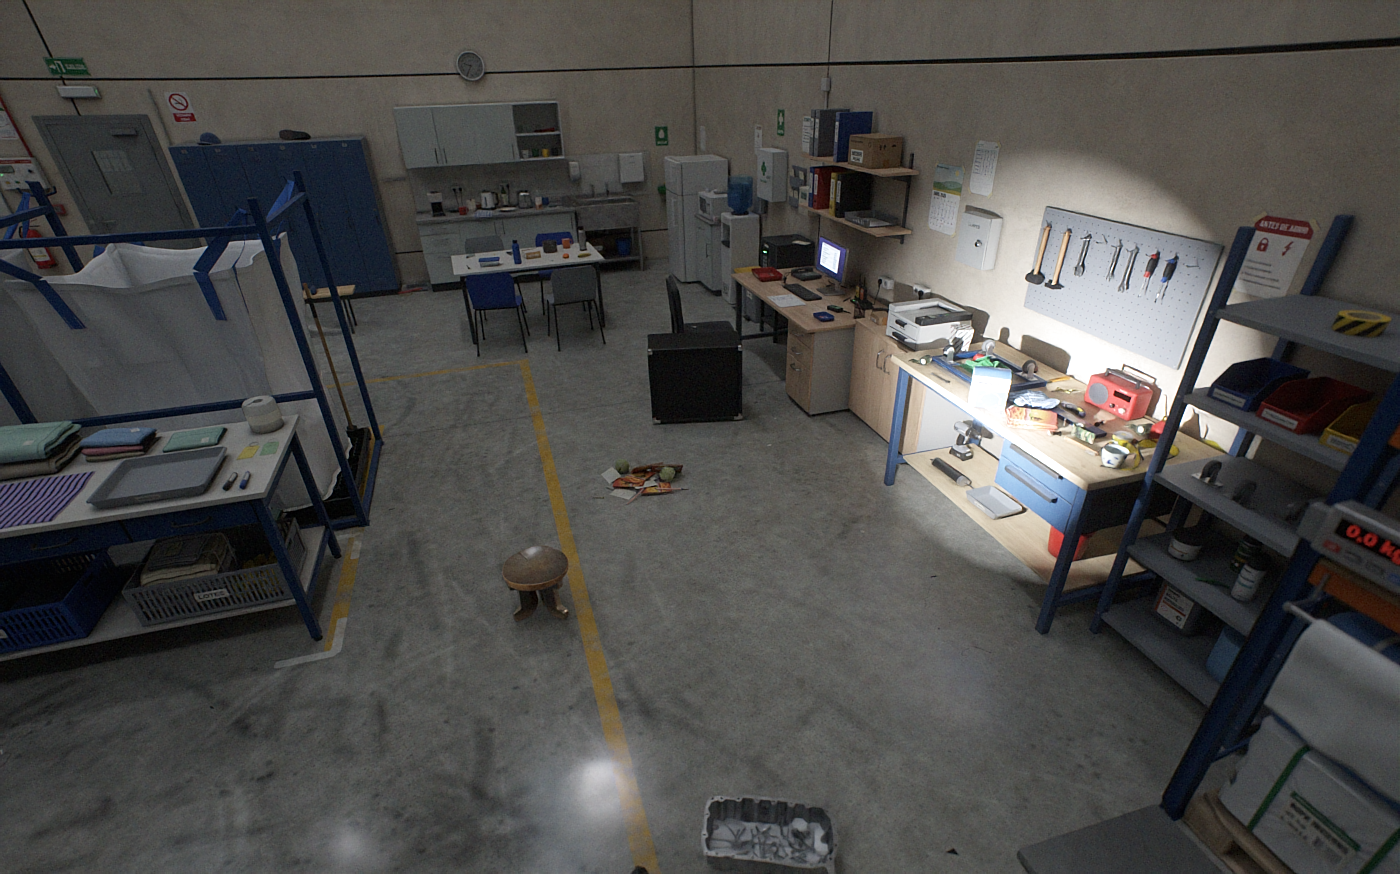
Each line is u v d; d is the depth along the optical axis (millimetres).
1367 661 1682
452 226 8160
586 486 4490
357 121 7880
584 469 4679
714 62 7868
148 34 7059
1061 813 2469
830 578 3630
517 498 4386
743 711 2899
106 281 3792
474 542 3990
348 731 2862
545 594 3374
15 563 3196
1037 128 3594
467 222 8185
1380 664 1664
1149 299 3130
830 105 5570
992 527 3623
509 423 5314
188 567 3111
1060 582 3067
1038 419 3132
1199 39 2756
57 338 3423
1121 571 3031
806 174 6187
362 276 8237
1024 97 3641
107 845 2478
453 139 7944
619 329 7129
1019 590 3504
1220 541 2962
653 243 9517
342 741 2820
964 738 2751
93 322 3434
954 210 4340
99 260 3793
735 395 5135
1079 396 3443
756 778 2624
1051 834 2403
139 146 7465
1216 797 2363
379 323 7528
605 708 2932
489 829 2475
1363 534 1641
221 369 3717
